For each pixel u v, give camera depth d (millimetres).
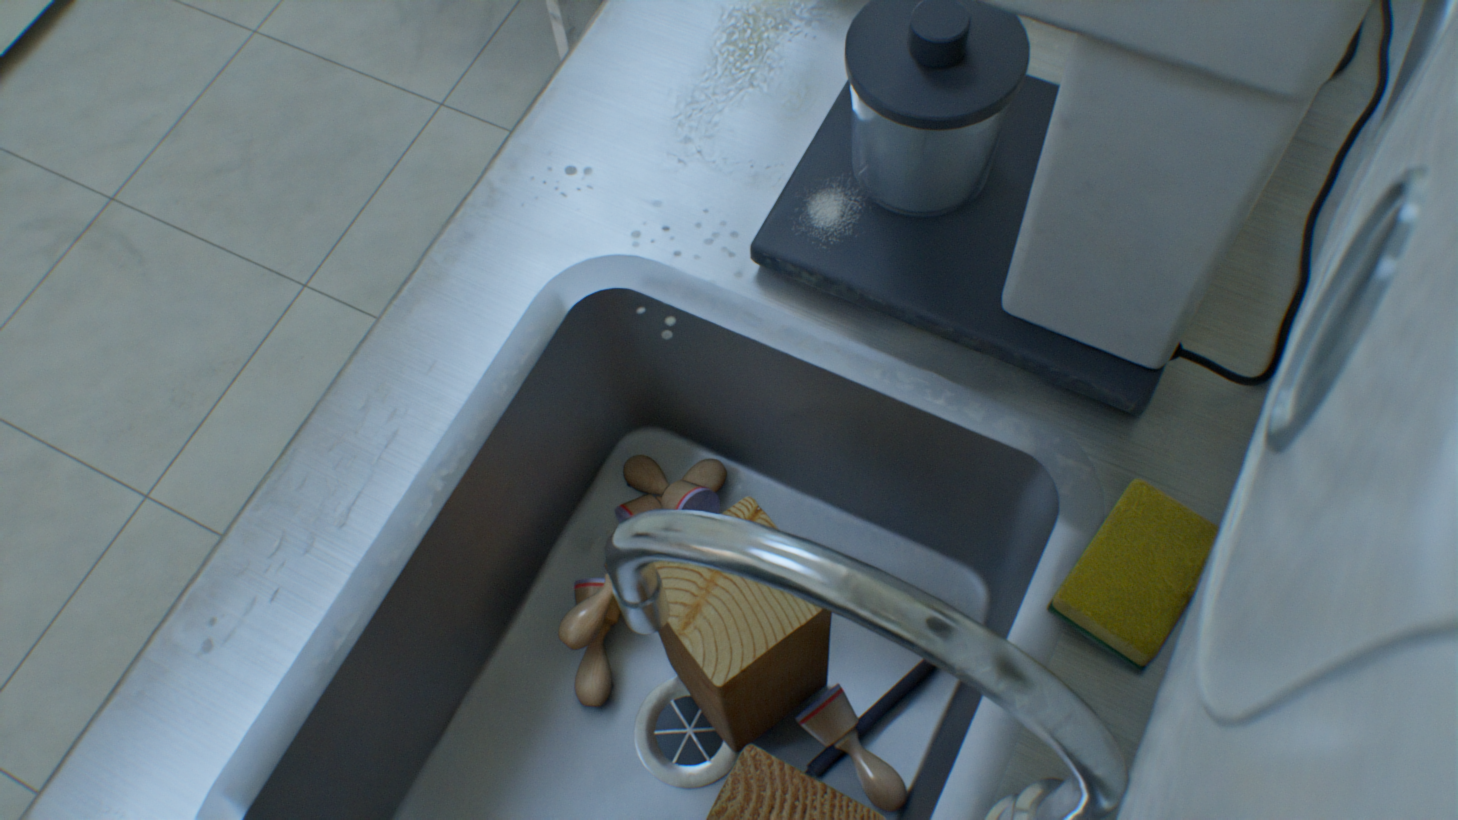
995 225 839
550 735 929
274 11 2245
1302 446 201
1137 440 795
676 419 1008
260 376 1905
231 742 745
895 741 911
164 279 1997
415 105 2126
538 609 973
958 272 825
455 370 850
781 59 955
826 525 989
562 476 957
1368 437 157
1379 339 175
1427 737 106
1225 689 185
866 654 941
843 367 830
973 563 958
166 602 1750
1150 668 730
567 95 952
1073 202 678
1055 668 734
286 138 2111
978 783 706
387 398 844
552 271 881
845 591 454
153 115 2153
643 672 945
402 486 814
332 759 794
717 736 920
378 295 1957
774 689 827
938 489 890
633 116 939
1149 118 601
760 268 871
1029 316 790
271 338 1934
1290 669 152
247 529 807
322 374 1899
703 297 861
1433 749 105
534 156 928
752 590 754
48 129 2153
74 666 1716
